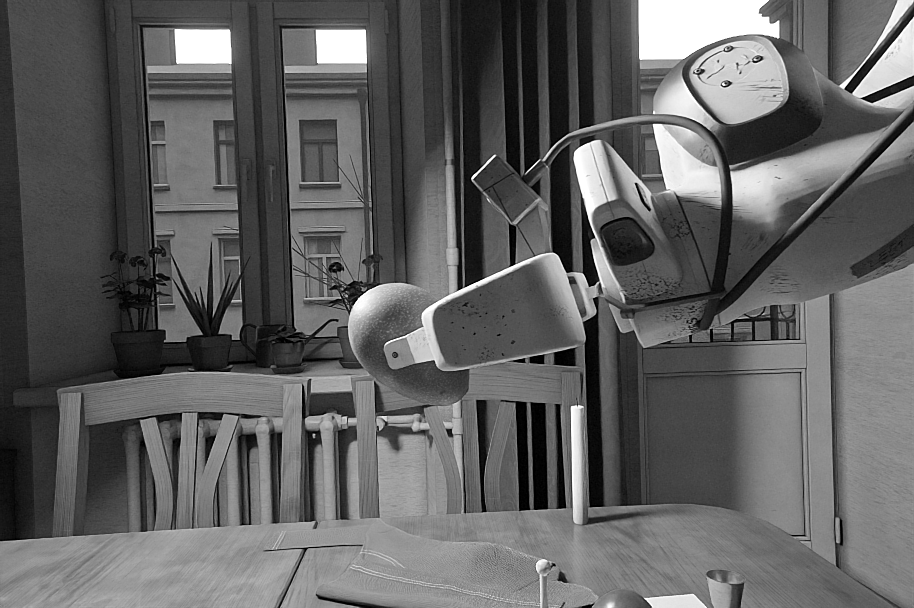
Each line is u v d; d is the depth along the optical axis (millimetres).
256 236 2182
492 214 1679
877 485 2159
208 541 877
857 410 2231
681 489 2310
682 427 2305
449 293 1800
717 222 342
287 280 2202
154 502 1949
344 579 737
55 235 1895
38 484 1809
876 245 323
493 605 663
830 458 2317
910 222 317
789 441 2328
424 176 1852
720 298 338
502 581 712
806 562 763
